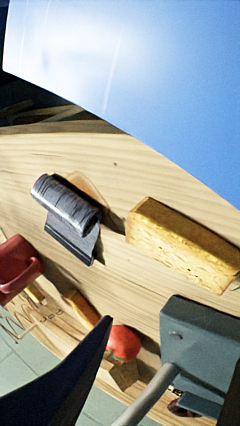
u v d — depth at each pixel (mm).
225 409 56
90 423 411
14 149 245
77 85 106
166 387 211
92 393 486
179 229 143
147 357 340
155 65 78
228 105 70
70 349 418
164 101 85
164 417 377
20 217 337
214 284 137
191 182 136
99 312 344
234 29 51
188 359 202
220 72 65
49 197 205
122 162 161
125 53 81
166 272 194
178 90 79
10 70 129
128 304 269
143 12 65
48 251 334
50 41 98
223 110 72
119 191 178
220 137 79
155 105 88
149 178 154
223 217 133
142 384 462
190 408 239
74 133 177
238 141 75
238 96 66
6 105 1768
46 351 608
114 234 211
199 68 68
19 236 373
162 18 63
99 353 65
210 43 60
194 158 91
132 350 277
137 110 95
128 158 156
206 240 138
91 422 413
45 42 100
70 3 77
